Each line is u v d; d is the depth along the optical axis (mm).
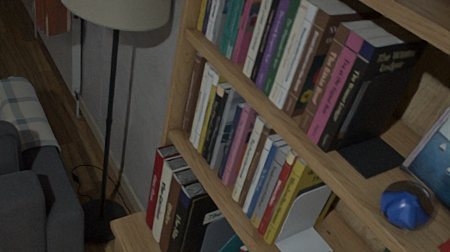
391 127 802
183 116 1129
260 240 906
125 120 2228
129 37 1974
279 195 837
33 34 3529
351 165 689
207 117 1015
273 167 835
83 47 2617
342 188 645
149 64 1842
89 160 2554
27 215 1397
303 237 931
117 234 1258
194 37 929
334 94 661
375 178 675
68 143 2630
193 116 1105
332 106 669
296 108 751
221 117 968
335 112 664
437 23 483
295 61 718
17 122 1817
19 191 1380
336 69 648
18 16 3708
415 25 500
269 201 870
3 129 1415
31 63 3205
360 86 626
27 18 3712
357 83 619
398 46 613
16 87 1999
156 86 1823
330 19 649
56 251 1582
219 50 903
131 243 1244
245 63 839
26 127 1804
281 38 737
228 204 967
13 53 3260
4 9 3754
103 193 2092
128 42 1995
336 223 988
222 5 868
